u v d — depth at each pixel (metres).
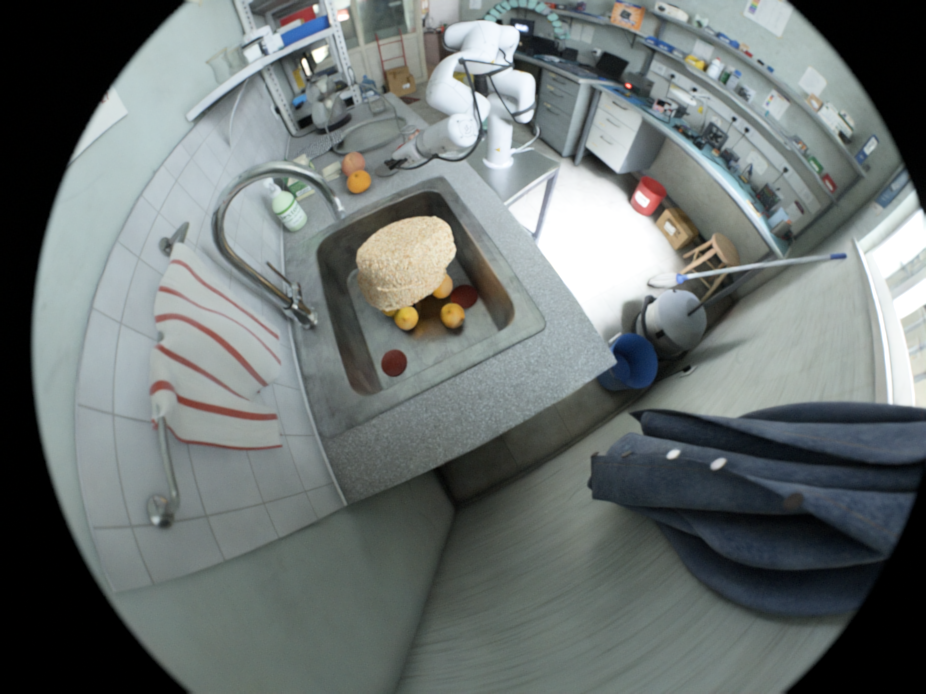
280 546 0.198
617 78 1.280
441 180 0.630
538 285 0.533
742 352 0.705
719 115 0.840
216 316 0.179
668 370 1.347
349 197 0.620
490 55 0.327
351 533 0.361
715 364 0.848
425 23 2.626
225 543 0.120
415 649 0.231
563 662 0.143
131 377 0.082
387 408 0.449
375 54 1.963
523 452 1.276
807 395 0.236
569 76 1.241
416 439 0.437
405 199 0.617
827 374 0.203
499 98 0.593
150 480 0.069
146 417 0.091
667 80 0.979
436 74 0.314
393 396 0.457
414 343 0.668
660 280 1.469
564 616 0.232
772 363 0.450
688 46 0.589
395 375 0.636
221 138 0.262
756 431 0.157
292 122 0.830
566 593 0.284
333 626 0.166
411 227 0.552
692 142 0.956
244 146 0.381
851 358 0.144
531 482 1.010
